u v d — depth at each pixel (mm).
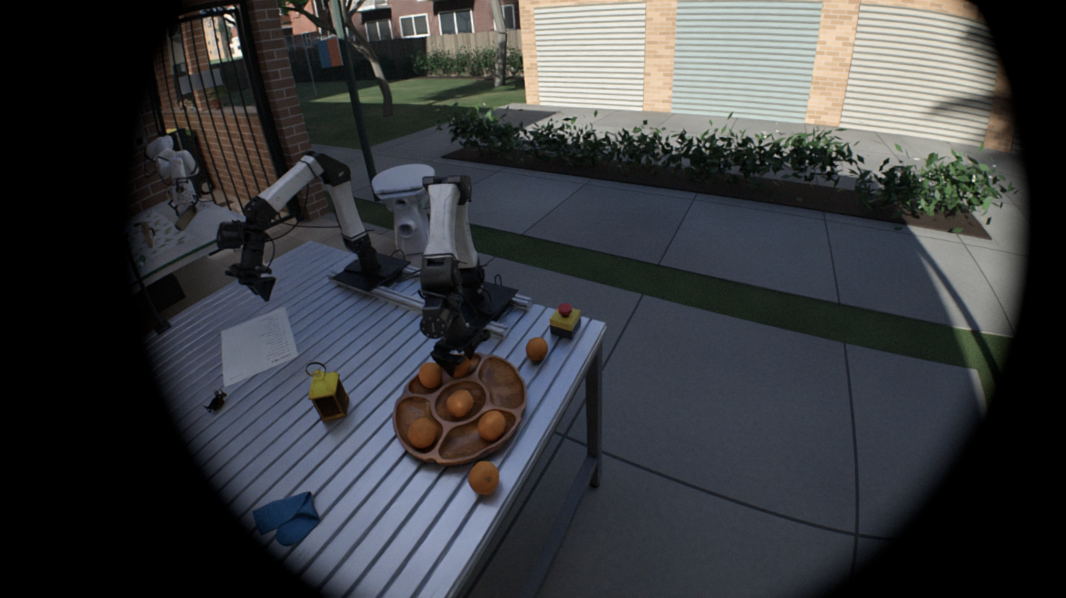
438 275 840
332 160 1129
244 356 1020
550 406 892
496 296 1214
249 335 1101
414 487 716
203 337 1082
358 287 1273
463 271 1102
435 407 859
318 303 1253
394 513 667
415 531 639
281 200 1038
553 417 867
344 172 1170
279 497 669
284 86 3282
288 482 702
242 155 3973
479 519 664
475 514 672
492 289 1248
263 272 1024
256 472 710
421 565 586
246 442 774
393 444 801
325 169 1116
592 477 1436
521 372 986
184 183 1770
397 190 2906
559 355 1035
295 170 1068
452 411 824
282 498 668
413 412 867
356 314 1213
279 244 3340
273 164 3453
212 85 2861
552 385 961
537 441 811
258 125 3549
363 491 702
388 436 818
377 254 1467
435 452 753
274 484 698
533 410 884
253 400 885
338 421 848
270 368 986
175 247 1831
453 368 896
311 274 1414
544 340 1017
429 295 845
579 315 1111
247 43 3012
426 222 3315
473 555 612
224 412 843
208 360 997
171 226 2076
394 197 2877
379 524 646
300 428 823
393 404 897
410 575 569
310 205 3723
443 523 655
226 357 1011
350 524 640
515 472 748
